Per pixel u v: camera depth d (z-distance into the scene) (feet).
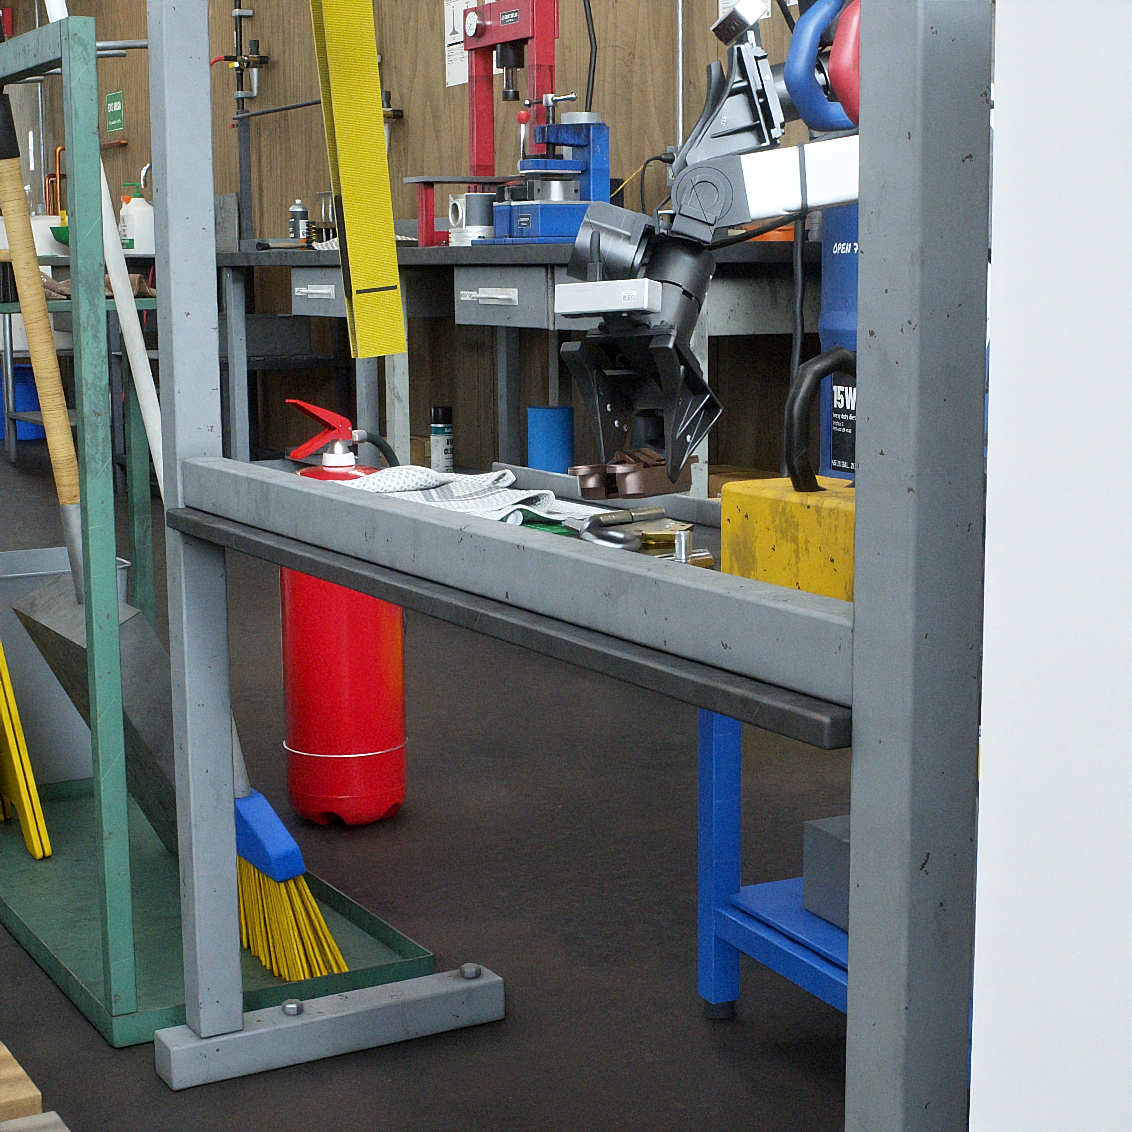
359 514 5.339
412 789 10.750
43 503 23.770
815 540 4.376
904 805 3.406
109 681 6.992
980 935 2.664
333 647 9.794
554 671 13.804
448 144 20.465
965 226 3.300
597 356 18.238
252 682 13.521
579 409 18.601
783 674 3.708
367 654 9.839
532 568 4.522
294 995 7.516
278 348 22.757
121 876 7.106
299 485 5.721
